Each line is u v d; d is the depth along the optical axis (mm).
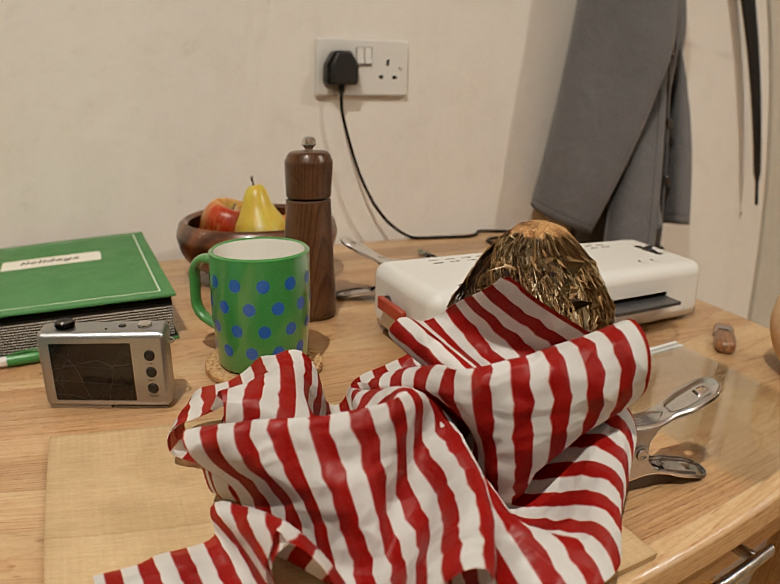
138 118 843
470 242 1025
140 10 799
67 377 456
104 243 792
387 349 608
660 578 310
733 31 1283
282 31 894
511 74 1068
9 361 521
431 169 1054
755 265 1519
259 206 755
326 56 923
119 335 455
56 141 800
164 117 859
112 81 812
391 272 620
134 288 614
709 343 625
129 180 862
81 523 324
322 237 654
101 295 590
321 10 908
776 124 1409
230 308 509
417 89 1006
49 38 753
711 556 333
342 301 737
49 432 426
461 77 1032
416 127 1023
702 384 386
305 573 306
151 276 654
